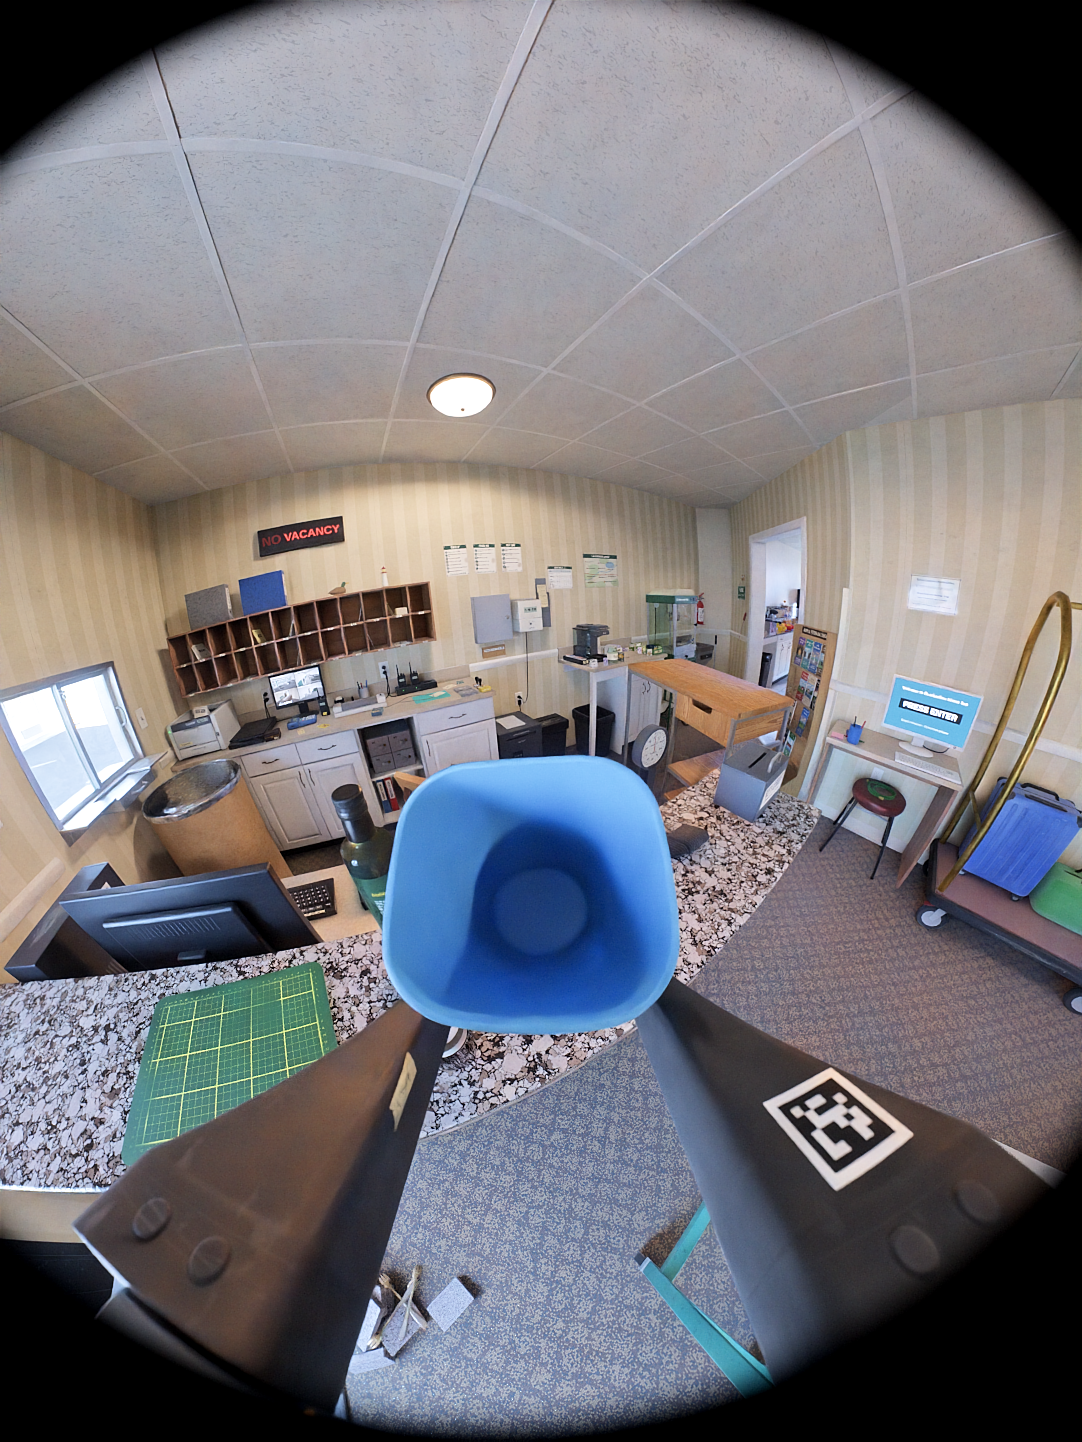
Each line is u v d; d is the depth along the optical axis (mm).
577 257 402
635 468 2170
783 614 4677
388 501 1915
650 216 251
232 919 363
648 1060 678
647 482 2492
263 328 474
